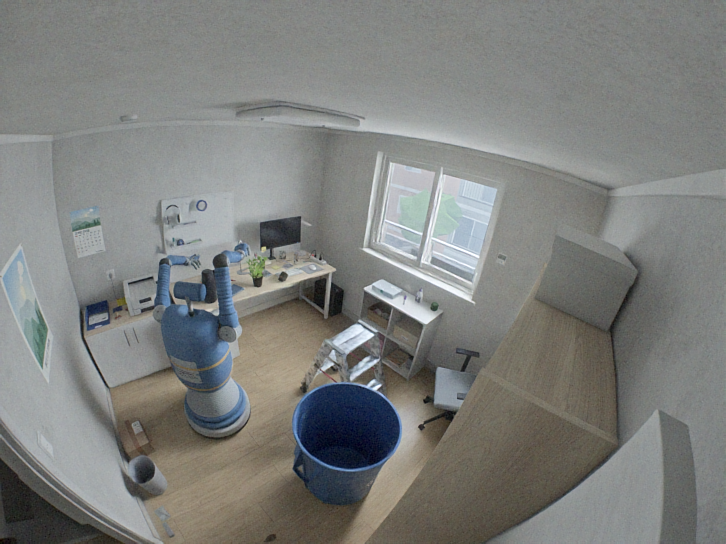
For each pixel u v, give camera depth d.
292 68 0.452
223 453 1.652
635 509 0.066
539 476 0.375
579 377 0.431
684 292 0.265
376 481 1.711
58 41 0.096
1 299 0.378
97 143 1.369
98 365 1.564
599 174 0.943
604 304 0.598
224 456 1.631
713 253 0.192
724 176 0.153
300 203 3.360
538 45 0.185
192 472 1.410
